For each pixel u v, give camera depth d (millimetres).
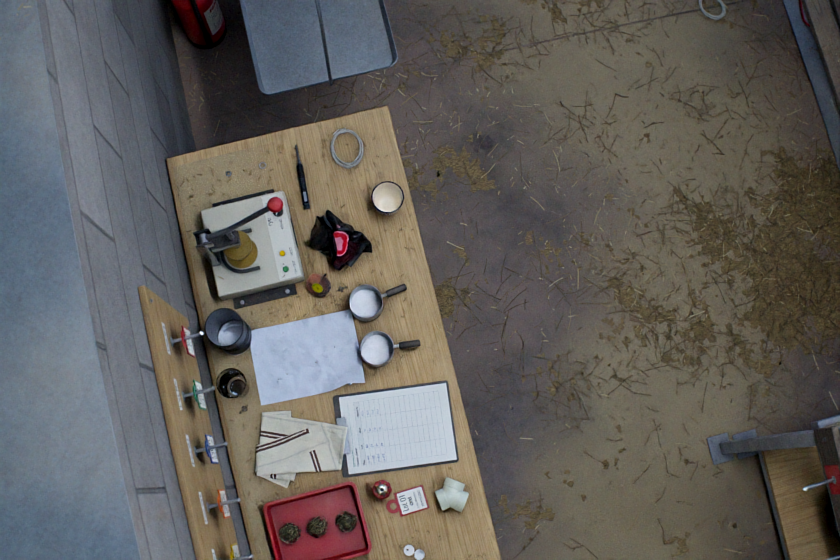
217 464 2653
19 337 1786
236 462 2966
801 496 3594
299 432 2968
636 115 4030
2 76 1859
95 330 1811
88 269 1862
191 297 3019
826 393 3871
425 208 3959
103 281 1959
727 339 3898
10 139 1841
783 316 3914
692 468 3822
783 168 4005
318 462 2960
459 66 4046
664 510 3797
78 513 1740
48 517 1738
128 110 2660
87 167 2038
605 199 3976
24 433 1760
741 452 3600
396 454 2972
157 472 2028
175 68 3899
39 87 1857
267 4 3236
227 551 2477
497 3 4094
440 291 3912
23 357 1780
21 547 1729
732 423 3849
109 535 1735
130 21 3018
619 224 3961
